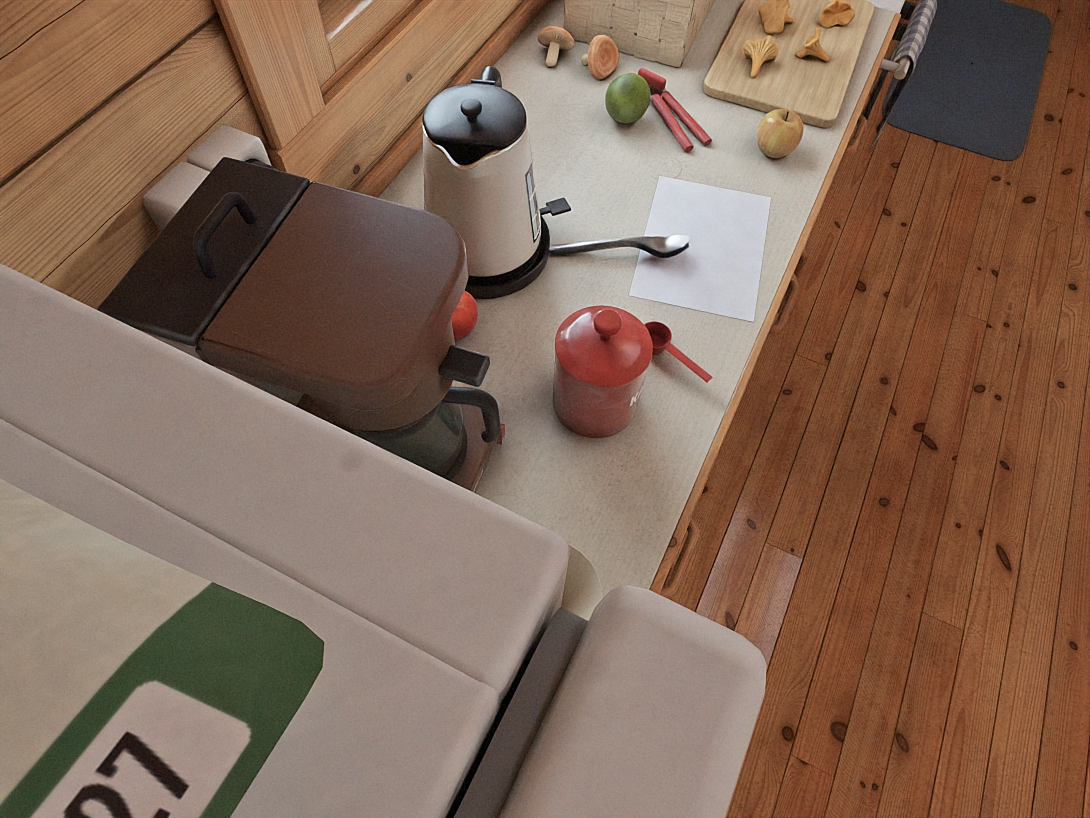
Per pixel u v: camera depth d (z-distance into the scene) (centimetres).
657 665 18.5
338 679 17.9
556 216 101.2
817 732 150.0
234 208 57.4
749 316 92.6
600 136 110.0
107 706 13.0
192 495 20.3
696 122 110.0
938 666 157.1
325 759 17.0
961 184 234.5
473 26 110.0
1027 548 171.3
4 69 51.9
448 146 89.1
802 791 144.4
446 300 53.6
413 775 16.8
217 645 14.2
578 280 95.3
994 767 147.1
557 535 20.1
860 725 150.8
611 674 18.4
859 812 142.7
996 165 239.5
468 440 78.6
